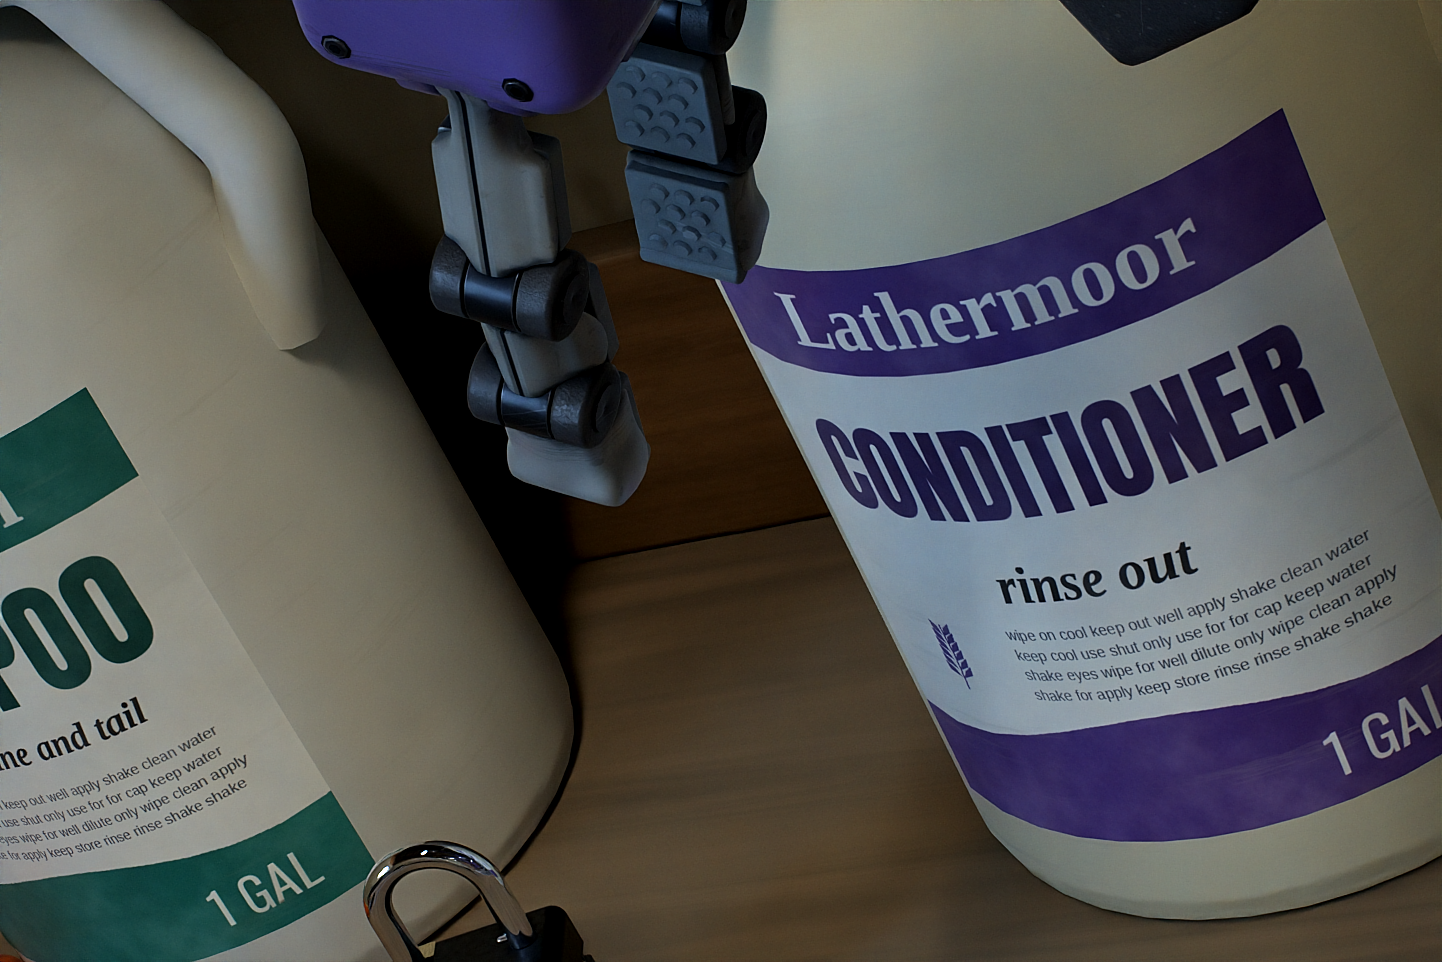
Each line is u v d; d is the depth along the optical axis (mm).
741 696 835
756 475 885
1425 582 641
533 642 835
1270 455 620
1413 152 619
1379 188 613
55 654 743
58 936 796
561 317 461
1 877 792
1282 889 672
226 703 757
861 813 772
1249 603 635
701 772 814
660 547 913
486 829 803
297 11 430
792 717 817
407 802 787
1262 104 594
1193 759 656
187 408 736
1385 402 624
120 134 727
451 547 804
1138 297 602
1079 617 643
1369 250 614
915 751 784
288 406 757
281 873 777
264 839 772
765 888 764
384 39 424
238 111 724
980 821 751
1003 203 595
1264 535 628
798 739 808
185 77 720
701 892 773
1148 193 593
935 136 589
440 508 804
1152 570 632
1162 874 679
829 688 821
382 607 778
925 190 596
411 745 786
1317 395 618
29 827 772
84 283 717
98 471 728
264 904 779
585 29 414
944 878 739
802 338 636
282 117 732
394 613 781
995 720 678
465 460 912
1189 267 601
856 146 596
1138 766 662
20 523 727
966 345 613
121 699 750
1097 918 705
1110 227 595
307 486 760
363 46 427
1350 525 630
